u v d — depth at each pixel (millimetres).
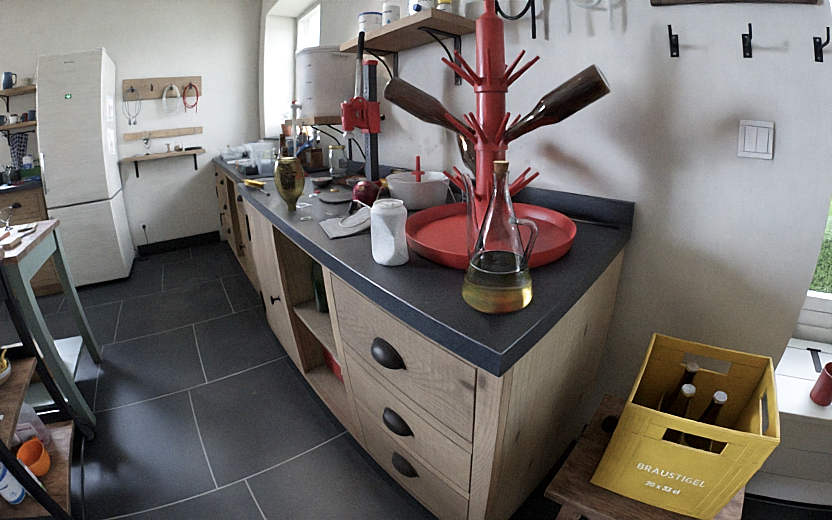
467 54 1070
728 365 562
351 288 630
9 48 992
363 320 613
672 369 518
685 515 286
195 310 1620
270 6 2633
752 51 494
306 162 1959
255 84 2990
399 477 681
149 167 2276
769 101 485
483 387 394
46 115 1175
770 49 462
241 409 973
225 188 2200
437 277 528
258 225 1201
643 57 684
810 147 425
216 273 2165
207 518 455
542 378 469
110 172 1715
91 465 393
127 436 609
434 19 888
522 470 521
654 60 666
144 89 2142
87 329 880
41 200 1195
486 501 426
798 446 339
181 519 408
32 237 590
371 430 729
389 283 505
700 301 631
